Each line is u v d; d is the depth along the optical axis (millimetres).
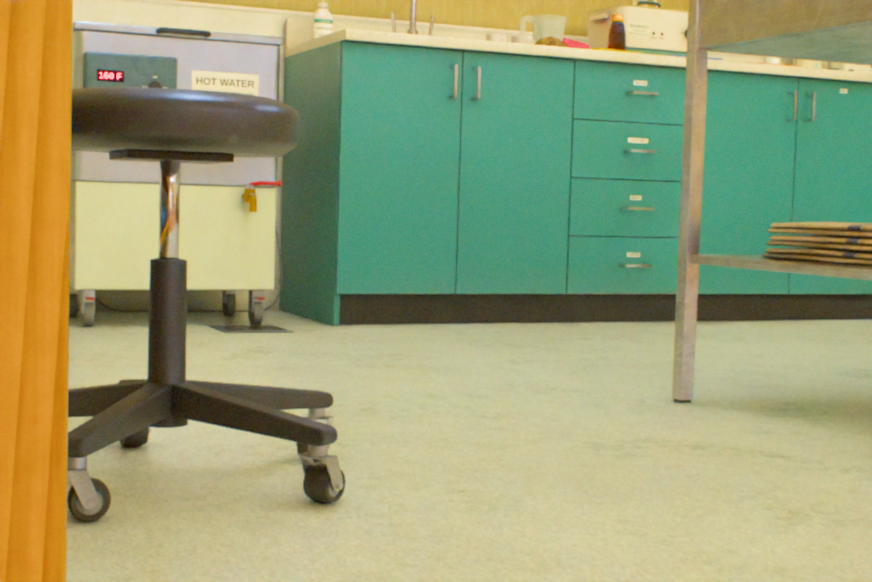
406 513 1657
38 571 267
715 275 4596
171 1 4387
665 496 1800
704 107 2640
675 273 4530
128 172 3802
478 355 3407
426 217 4149
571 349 3617
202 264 3913
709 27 2590
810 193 4732
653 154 4461
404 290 4138
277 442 2111
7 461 264
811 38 2419
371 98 4048
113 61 3718
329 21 4451
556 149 4313
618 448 2148
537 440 2199
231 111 1647
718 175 4571
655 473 1954
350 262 4060
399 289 4131
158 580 1337
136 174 3811
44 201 263
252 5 4507
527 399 2661
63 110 263
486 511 1680
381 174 4079
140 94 1621
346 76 4011
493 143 4222
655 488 1849
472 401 2611
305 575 1371
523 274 4299
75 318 4077
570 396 2721
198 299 4493
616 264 4435
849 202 4804
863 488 1891
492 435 2234
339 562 1424
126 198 3811
